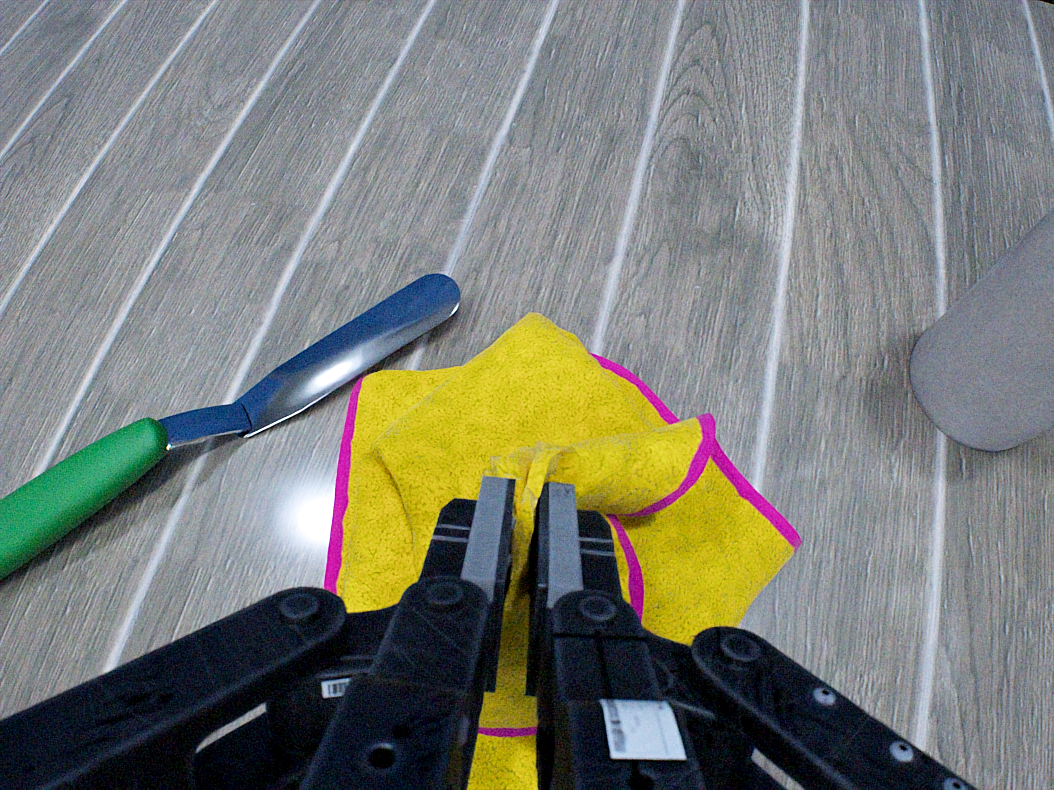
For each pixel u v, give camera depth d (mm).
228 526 217
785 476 214
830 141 273
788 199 261
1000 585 194
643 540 167
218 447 229
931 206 256
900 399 222
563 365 207
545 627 90
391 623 80
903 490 209
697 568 177
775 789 80
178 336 250
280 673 71
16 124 311
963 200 257
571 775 56
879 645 190
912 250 248
